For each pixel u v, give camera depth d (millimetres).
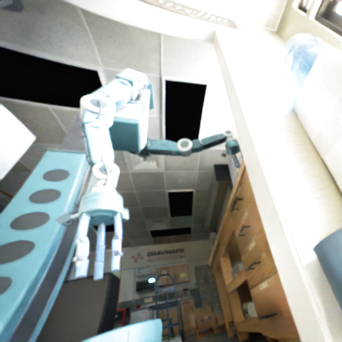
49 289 501
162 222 4813
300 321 463
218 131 3122
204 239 6438
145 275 4930
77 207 623
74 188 600
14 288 428
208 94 2550
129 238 4914
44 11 1485
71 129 732
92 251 4596
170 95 2358
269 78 1113
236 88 901
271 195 590
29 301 444
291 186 615
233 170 3492
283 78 1191
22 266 451
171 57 2003
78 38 1629
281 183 607
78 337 1444
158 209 4270
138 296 4581
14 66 1676
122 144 933
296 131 847
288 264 513
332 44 1361
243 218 1000
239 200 1049
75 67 1769
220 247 1732
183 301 4629
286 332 642
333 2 1462
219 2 1735
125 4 1161
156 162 3200
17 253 460
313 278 451
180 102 2490
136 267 5093
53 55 1673
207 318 3015
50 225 514
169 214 4556
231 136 1381
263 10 1911
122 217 501
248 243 950
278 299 691
